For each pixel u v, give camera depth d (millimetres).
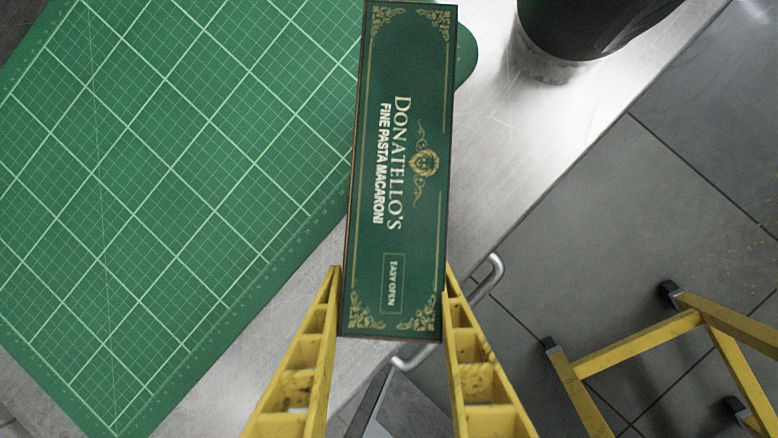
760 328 769
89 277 391
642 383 1152
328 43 354
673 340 1138
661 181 1128
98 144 385
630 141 1134
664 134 1123
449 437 1124
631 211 1140
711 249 1118
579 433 1179
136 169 381
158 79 375
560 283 1171
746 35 1088
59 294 396
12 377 409
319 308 163
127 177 382
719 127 1105
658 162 1127
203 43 368
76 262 392
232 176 369
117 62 380
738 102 1097
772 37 1081
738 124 1098
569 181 1158
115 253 387
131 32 377
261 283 369
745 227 1105
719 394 1128
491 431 128
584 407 810
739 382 933
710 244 1118
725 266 1115
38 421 407
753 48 1087
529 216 1176
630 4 182
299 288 368
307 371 139
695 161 1115
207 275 376
